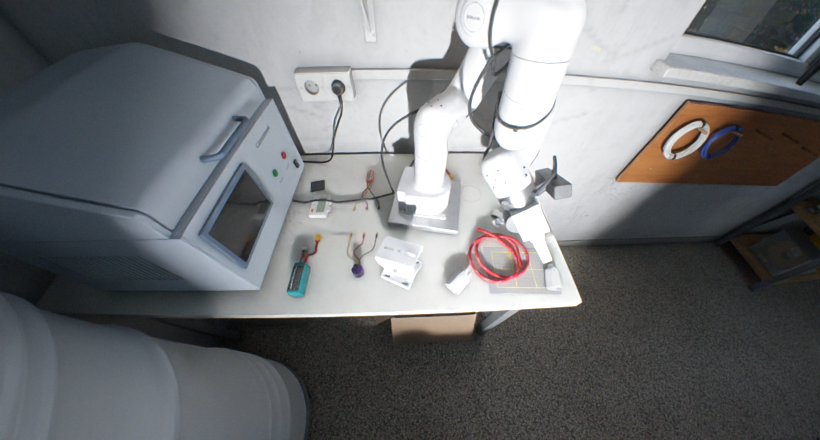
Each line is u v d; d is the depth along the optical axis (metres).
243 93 0.489
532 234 0.450
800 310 1.260
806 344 1.137
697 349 1.144
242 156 0.462
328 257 0.578
